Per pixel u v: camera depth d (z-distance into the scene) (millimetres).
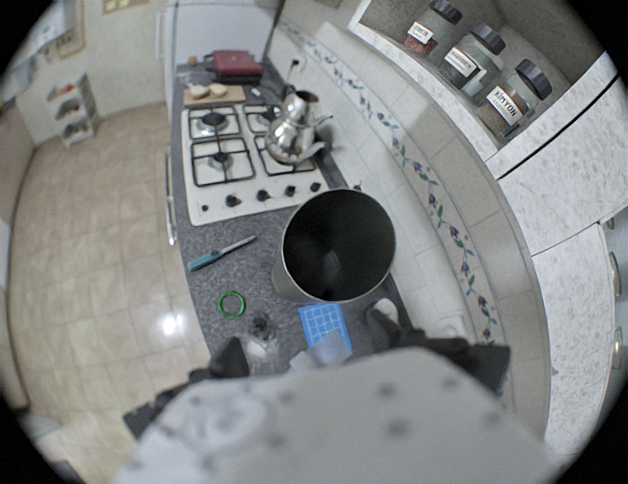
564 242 80
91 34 492
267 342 520
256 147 746
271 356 508
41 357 452
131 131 1493
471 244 426
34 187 799
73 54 501
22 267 575
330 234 574
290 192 704
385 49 172
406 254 625
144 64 1176
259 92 944
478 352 61
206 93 792
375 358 66
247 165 718
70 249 924
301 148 678
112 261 1079
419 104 445
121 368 830
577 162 58
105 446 434
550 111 65
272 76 1064
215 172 660
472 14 147
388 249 430
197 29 715
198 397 52
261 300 563
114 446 482
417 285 606
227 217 616
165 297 1166
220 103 816
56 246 854
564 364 65
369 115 606
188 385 76
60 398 409
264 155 763
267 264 611
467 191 408
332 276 557
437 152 452
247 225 637
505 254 346
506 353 51
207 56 823
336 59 634
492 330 383
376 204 453
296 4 681
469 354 63
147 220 1301
